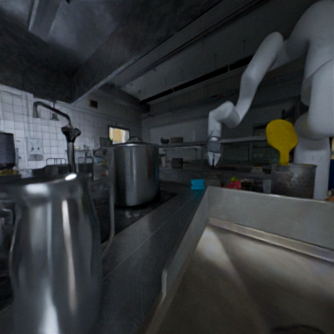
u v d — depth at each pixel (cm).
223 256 30.0
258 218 35.6
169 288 20.5
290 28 239.1
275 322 18.2
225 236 37.1
